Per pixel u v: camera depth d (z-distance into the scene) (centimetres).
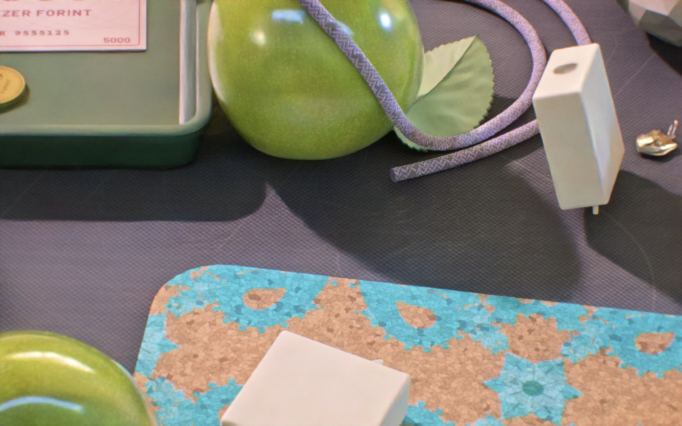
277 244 67.8
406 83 68.4
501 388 62.6
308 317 64.5
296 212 69.2
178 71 74.4
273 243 67.8
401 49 67.9
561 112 67.0
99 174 70.1
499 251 68.2
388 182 70.7
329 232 68.5
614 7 80.3
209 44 69.0
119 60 74.7
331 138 68.0
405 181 70.8
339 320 64.5
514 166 71.9
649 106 75.2
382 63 67.3
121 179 70.0
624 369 63.5
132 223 68.2
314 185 70.3
